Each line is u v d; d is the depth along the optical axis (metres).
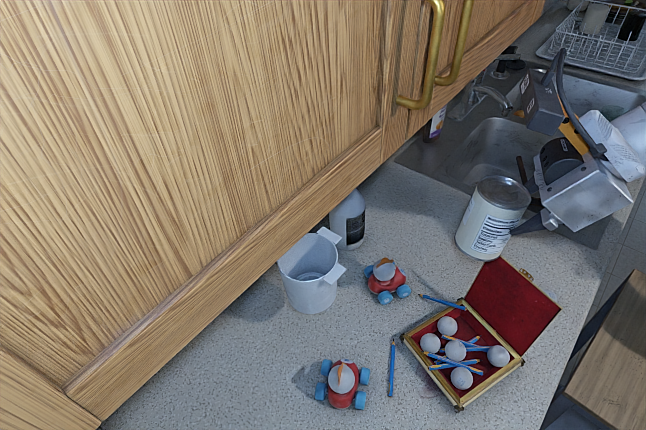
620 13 1.788
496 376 0.724
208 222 0.275
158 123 0.211
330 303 0.734
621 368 0.861
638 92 1.395
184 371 0.794
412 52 0.381
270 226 0.322
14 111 0.159
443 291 0.890
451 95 0.515
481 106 1.384
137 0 0.177
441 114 1.189
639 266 1.979
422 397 0.737
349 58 0.320
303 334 0.835
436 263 0.943
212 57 0.220
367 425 0.710
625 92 1.412
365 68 0.344
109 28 0.173
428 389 0.746
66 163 0.184
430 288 0.897
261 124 0.273
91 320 0.234
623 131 0.464
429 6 0.368
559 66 0.447
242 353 0.813
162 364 0.291
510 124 1.322
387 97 0.381
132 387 0.276
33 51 0.155
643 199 2.286
